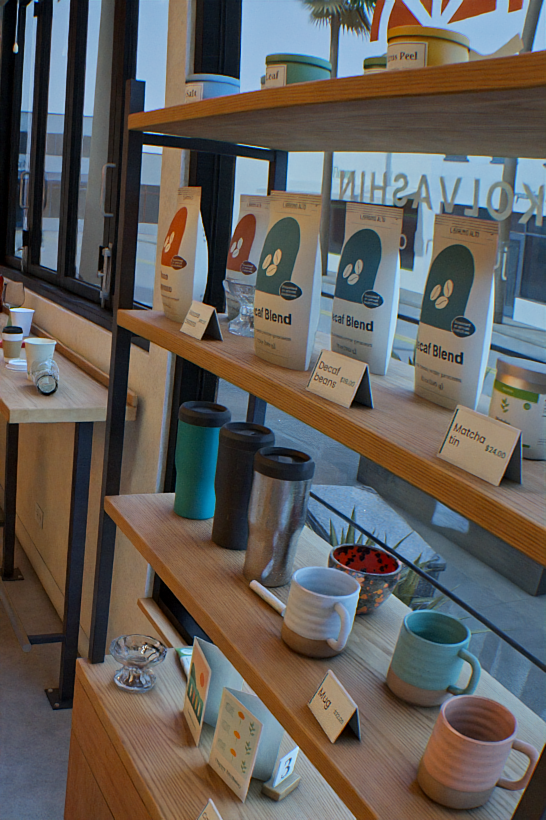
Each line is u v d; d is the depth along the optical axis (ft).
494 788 2.061
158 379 6.446
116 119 7.611
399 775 2.264
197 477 4.105
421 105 1.847
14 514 10.394
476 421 1.833
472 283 2.302
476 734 2.222
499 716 2.144
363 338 2.922
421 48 1.943
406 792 2.183
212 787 3.808
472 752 1.991
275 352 2.920
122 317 4.030
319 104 2.180
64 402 6.765
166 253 3.749
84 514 7.371
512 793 2.125
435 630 2.740
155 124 3.417
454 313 2.365
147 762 3.994
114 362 4.214
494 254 2.231
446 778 2.062
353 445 2.213
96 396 7.018
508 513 1.607
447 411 2.449
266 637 3.082
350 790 2.230
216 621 3.194
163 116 3.316
